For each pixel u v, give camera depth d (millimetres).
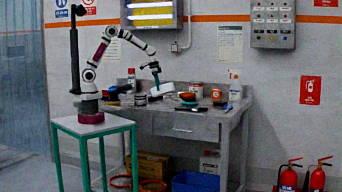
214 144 2866
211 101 2511
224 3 2615
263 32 2419
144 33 2963
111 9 3064
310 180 2420
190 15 2717
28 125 5263
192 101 2522
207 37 2726
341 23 2263
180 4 2715
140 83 2964
